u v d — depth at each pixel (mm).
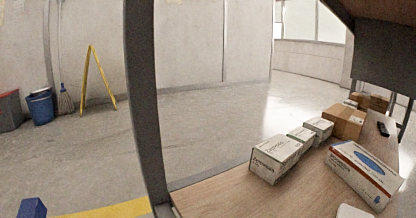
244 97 1820
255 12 2212
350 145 383
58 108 1263
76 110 1405
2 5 627
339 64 3336
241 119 1241
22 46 956
